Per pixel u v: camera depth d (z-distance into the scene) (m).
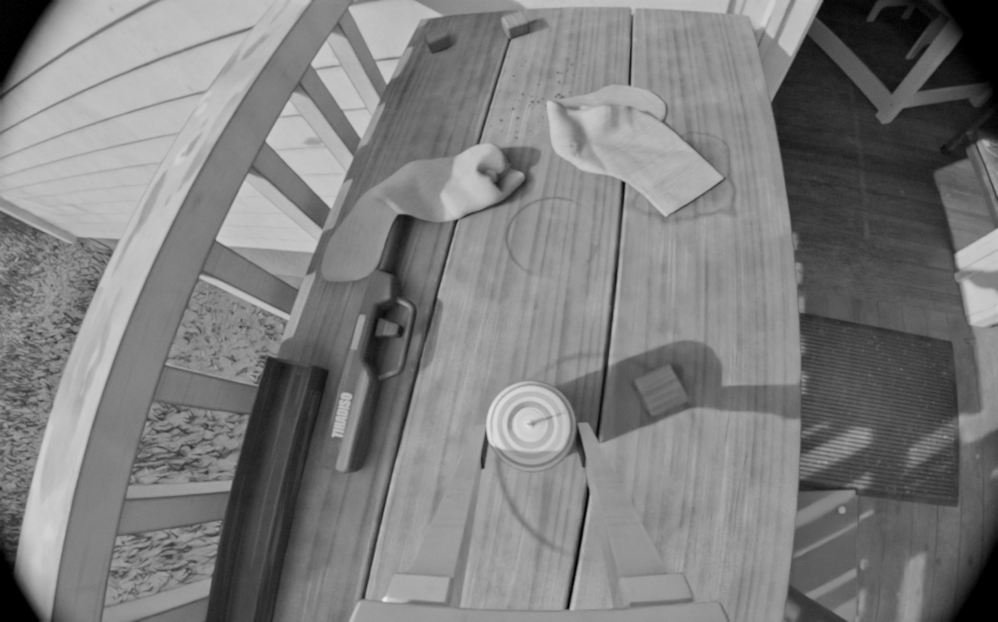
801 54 1.263
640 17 0.384
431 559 0.119
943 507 0.707
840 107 1.149
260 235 1.417
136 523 0.236
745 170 0.294
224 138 0.265
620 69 0.359
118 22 0.494
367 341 0.286
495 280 0.304
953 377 0.797
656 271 0.281
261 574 0.235
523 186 0.329
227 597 0.253
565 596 0.220
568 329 0.279
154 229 0.240
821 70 1.220
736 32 0.352
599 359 0.267
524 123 0.355
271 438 0.293
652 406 0.234
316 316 0.326
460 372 0.284
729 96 0.323
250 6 0.471
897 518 0.734
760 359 0.245
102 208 1.437
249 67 0.290
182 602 0.276
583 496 0.240
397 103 0.403
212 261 0.293
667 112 0.329
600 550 0.226
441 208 0.331
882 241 0.968
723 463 0.228
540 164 0.334
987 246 0.766
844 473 0.800
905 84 0.943
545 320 0.285
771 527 0.209
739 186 0.291
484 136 0.359
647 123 0.321
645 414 0.249
